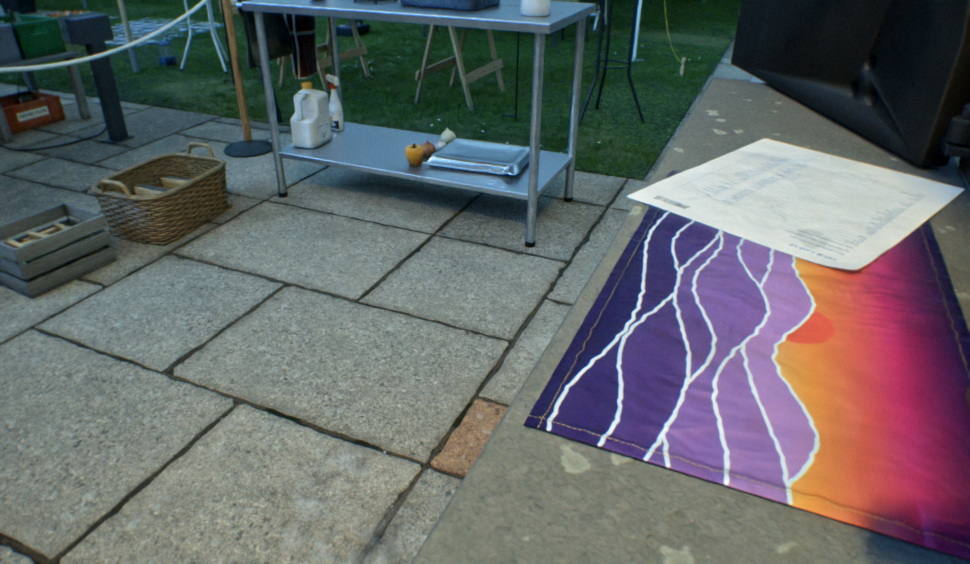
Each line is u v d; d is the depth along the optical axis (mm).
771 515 316
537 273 2595
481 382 2013
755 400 387
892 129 766
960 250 561
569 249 2773
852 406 382
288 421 1854
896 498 323
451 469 1702
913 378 405
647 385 399
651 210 623
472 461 1727
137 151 3826
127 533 1520
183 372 2042
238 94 3685
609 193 3303
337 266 2635
